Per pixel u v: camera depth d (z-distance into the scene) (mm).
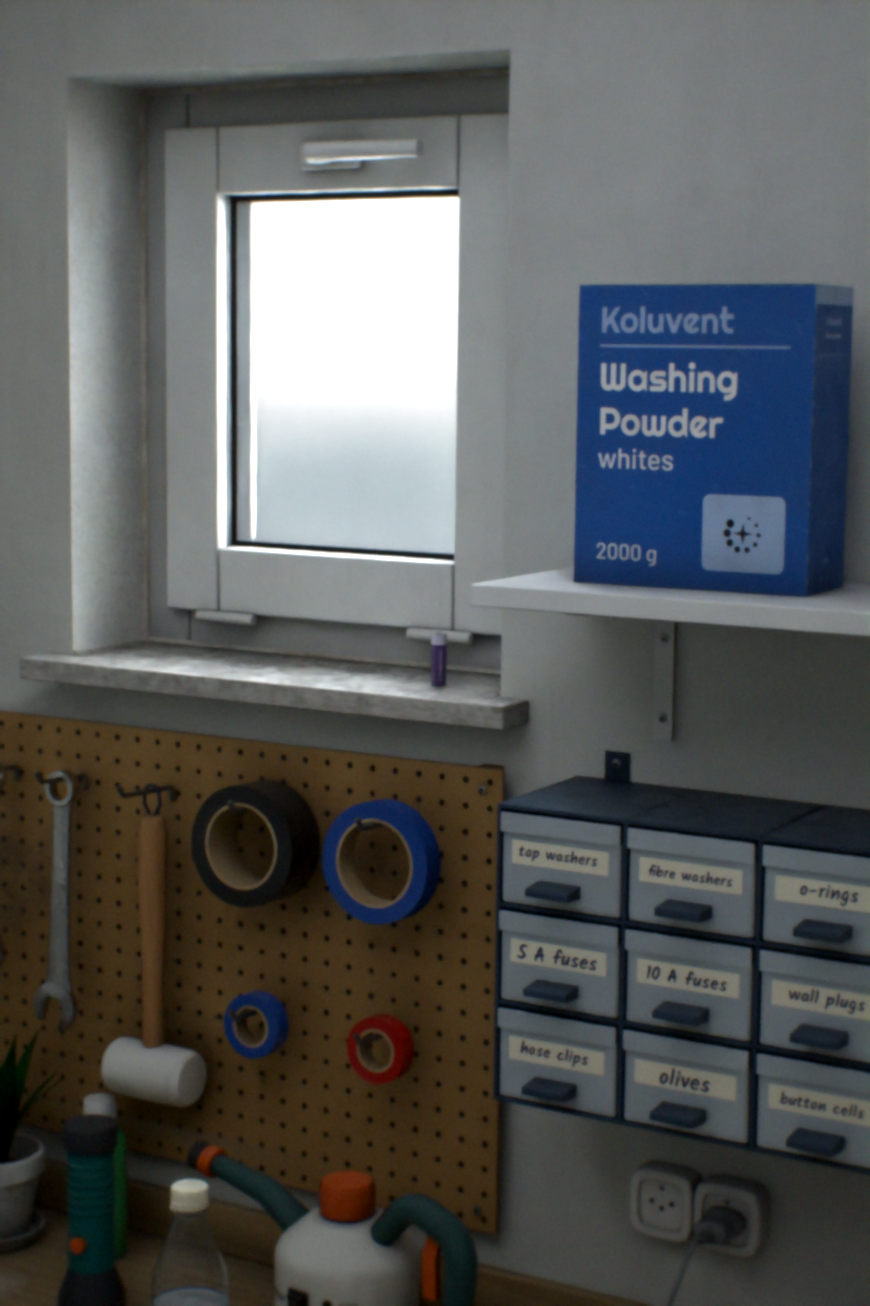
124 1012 2303
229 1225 2272
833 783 1910
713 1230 1941
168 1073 2203
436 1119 2124
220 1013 2240
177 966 2261
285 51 2105
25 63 2261
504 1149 2116
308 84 2231
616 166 1948
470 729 2084
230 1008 2166
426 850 2033
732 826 1821
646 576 1816
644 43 1923
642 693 1991
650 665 1984
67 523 2299
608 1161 2061
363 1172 2069
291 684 2122
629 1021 1866
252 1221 2256
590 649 2012
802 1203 1967
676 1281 1898
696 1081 1836
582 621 2013
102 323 2314
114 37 2202
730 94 1889
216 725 2231
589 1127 2067
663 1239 2041
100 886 2301
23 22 2257
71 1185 2099
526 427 2020
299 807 2121
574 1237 2088
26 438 2314
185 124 2317
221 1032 2242
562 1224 2093
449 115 2139
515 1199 2116
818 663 1905
